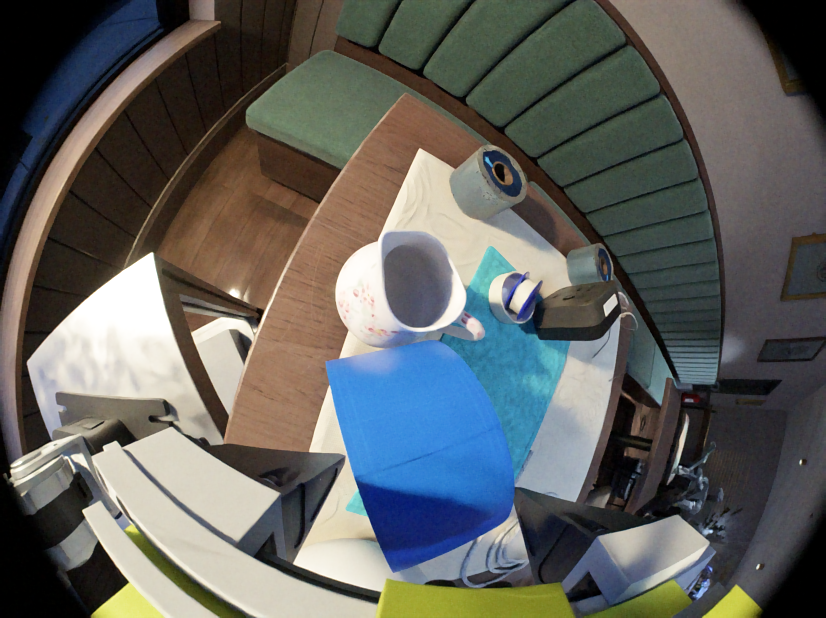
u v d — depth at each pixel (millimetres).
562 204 938
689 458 2874
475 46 411
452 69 504
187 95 339
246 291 771
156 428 145
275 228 820
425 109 254
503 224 292
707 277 698
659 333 1381
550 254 333
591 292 249
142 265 153
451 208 259
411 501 82
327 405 195
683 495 1112
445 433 98
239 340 610
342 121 488
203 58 280
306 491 61
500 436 103
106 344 126
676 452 1274
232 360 545
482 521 94
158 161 399
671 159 426
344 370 119
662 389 1615
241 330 640
